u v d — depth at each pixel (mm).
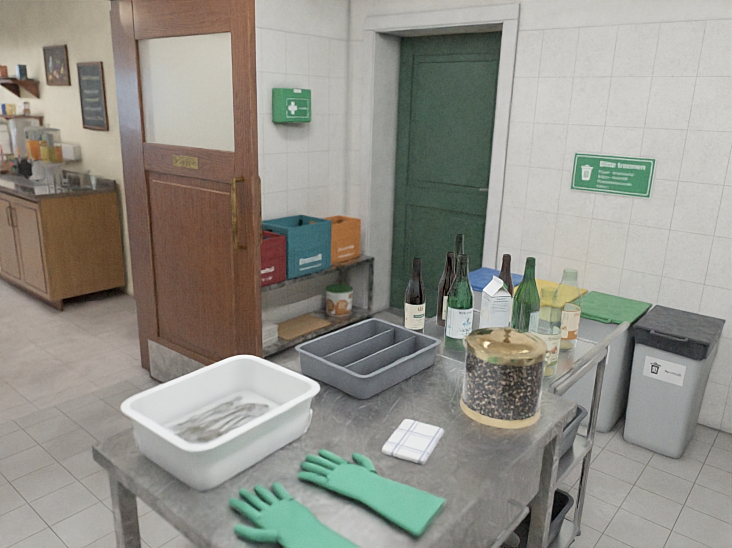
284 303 4102
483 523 1147
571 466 1789
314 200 4126
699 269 2914
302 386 1287
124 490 1233
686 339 2544
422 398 1447
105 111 4456
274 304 4029
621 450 2794
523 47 3274
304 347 1575
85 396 3153
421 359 1573
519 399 1306
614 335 1656
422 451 1207
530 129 3341
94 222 4438
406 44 4090
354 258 4184
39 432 2802
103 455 1184
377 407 1397
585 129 3142
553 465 1467
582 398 2966
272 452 1198
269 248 3454
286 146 3824
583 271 3302
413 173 4272
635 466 2670
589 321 2851
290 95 3630
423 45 4004
